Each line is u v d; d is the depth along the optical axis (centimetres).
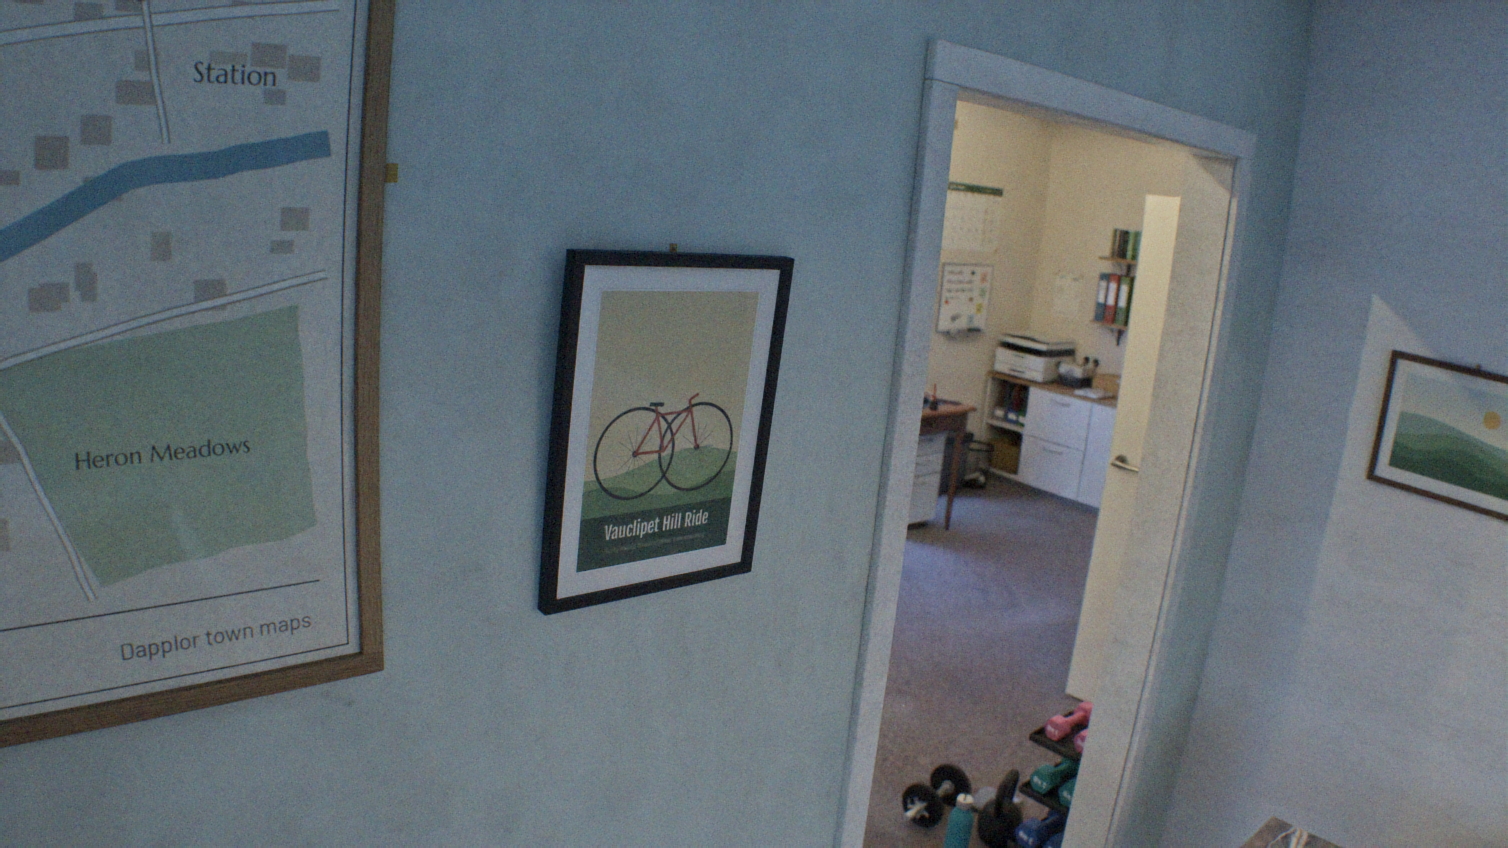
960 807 288.6
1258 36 201.1
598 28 102.8
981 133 656.0
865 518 148.5
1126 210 672.5
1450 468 204.6
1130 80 170.6
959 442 593.9
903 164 137.4
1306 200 225.8
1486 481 198.8
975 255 678.9
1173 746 254.0
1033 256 723.4
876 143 133.2
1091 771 241.3
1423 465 209.2
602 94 105.1
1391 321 213.6
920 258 141.2
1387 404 213.1
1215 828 253.7
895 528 150.8
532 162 101.6
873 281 138.6
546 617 115.2
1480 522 201.4
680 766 134.9
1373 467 217.4
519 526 110.3
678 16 108.8
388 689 103.5
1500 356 196.0
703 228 117.8
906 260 141.6
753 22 115.6
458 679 109.1
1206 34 185.7
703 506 125.3
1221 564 245.5
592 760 124.4
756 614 138.0
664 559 123.5
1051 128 705.8
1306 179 225.2
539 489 111.0
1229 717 249.9
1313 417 229.3
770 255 125.5
